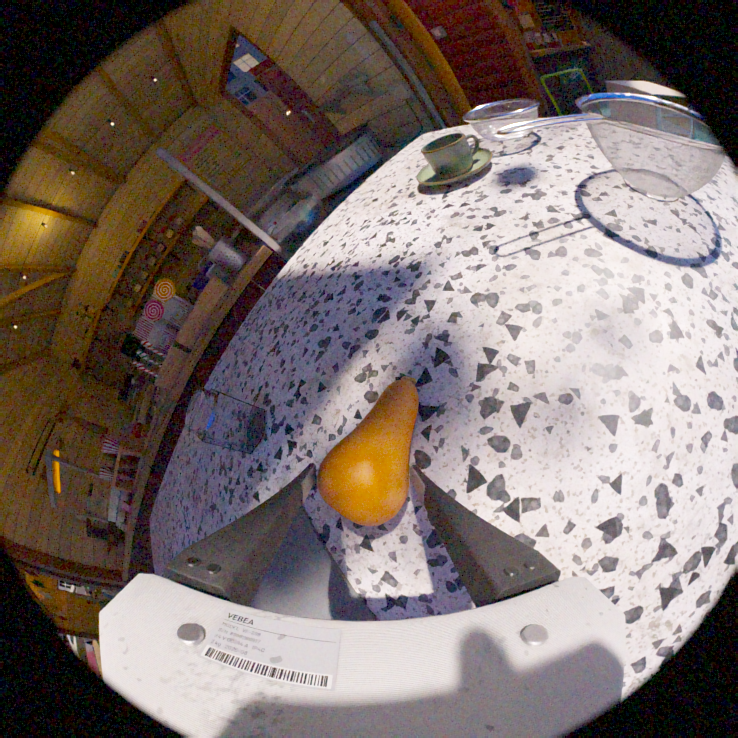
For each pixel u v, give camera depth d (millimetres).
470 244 246
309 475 139
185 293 2017
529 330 173
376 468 140
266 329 450
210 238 549
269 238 590
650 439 90
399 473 146
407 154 508
